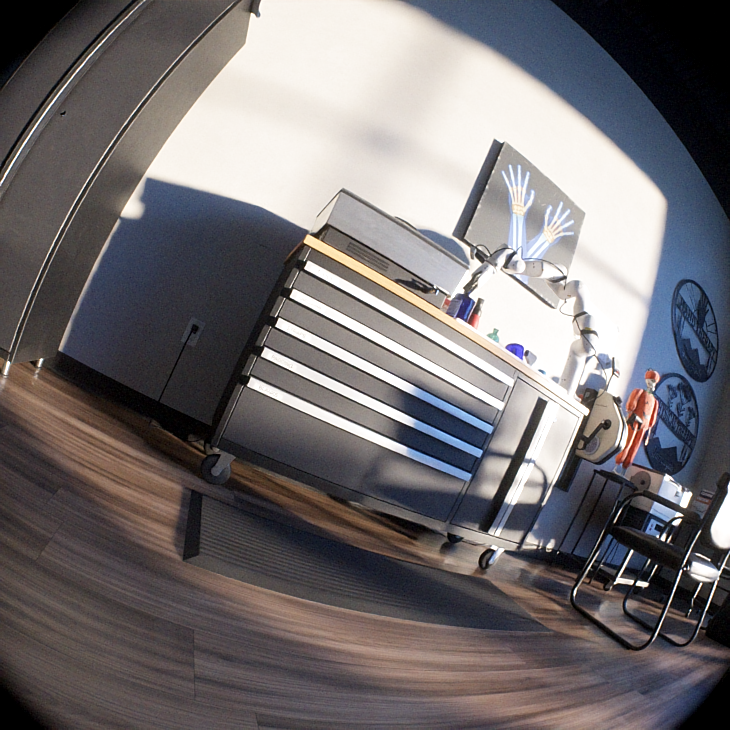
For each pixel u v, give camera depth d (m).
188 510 1.081
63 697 0.294
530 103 2.154
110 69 1.045
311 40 1.699
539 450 1.706
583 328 1.777
